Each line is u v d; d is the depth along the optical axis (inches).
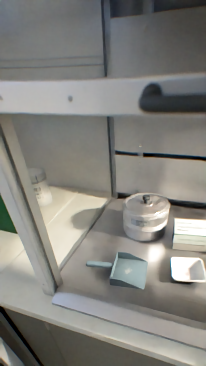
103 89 9.70
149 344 19.67
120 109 9.97
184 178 31.33
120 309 21.48
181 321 20.11
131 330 20.75
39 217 18.45
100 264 25.22
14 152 14.58
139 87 9.21
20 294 24.66
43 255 20.69
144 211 27.13
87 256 27.83
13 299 24.21
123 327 21.02
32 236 18.11
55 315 22.42
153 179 33.03
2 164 14.09
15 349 36.91
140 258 26.40
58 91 10.40
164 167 31.29
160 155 31.80
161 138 28.95
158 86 8.92
